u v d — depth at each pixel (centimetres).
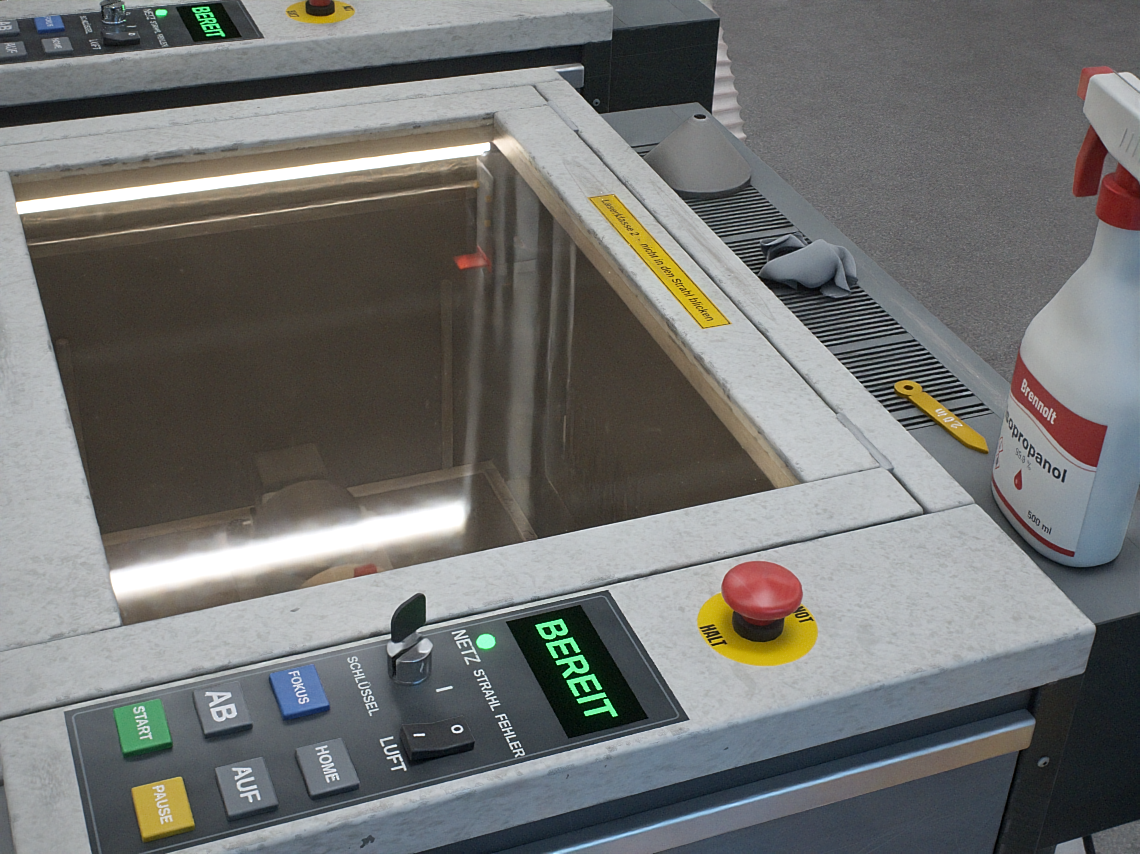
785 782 81.4
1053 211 412.7
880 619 83.9
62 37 137.1
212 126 130.5
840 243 125.5
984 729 85.0
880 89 474.3
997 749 85.8
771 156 433.7
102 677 78.3
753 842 83.3
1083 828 100.3
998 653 82.3
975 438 103.6
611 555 87.4
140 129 130.0
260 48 139.2
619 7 159.1
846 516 91.0
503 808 74.8
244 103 134.5
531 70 142.5
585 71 151.7
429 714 77.0
